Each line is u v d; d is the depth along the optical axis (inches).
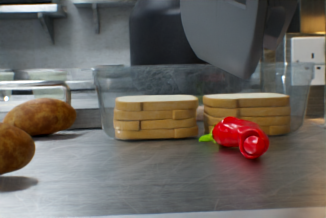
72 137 29.78
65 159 23.24
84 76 127.65
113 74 118.72
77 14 127.03
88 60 128.15
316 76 37.23
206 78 51.57
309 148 24.52
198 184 18.11
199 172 19.99
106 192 17.32
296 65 37.07
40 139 29.31
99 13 127.33
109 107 33.24
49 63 127.64
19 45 126.82
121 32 128.05
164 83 52.37
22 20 126.35
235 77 52.96
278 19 19.52
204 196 16.54
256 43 18.13
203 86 52.00
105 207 15.58
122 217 12.31
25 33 126.66
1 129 18.88
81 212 15.13
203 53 20.26
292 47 37.00
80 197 16.77
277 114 28.11
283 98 28.14
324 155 22.74
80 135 30.49
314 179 18.43
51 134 31.19
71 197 16.80
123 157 23.39
